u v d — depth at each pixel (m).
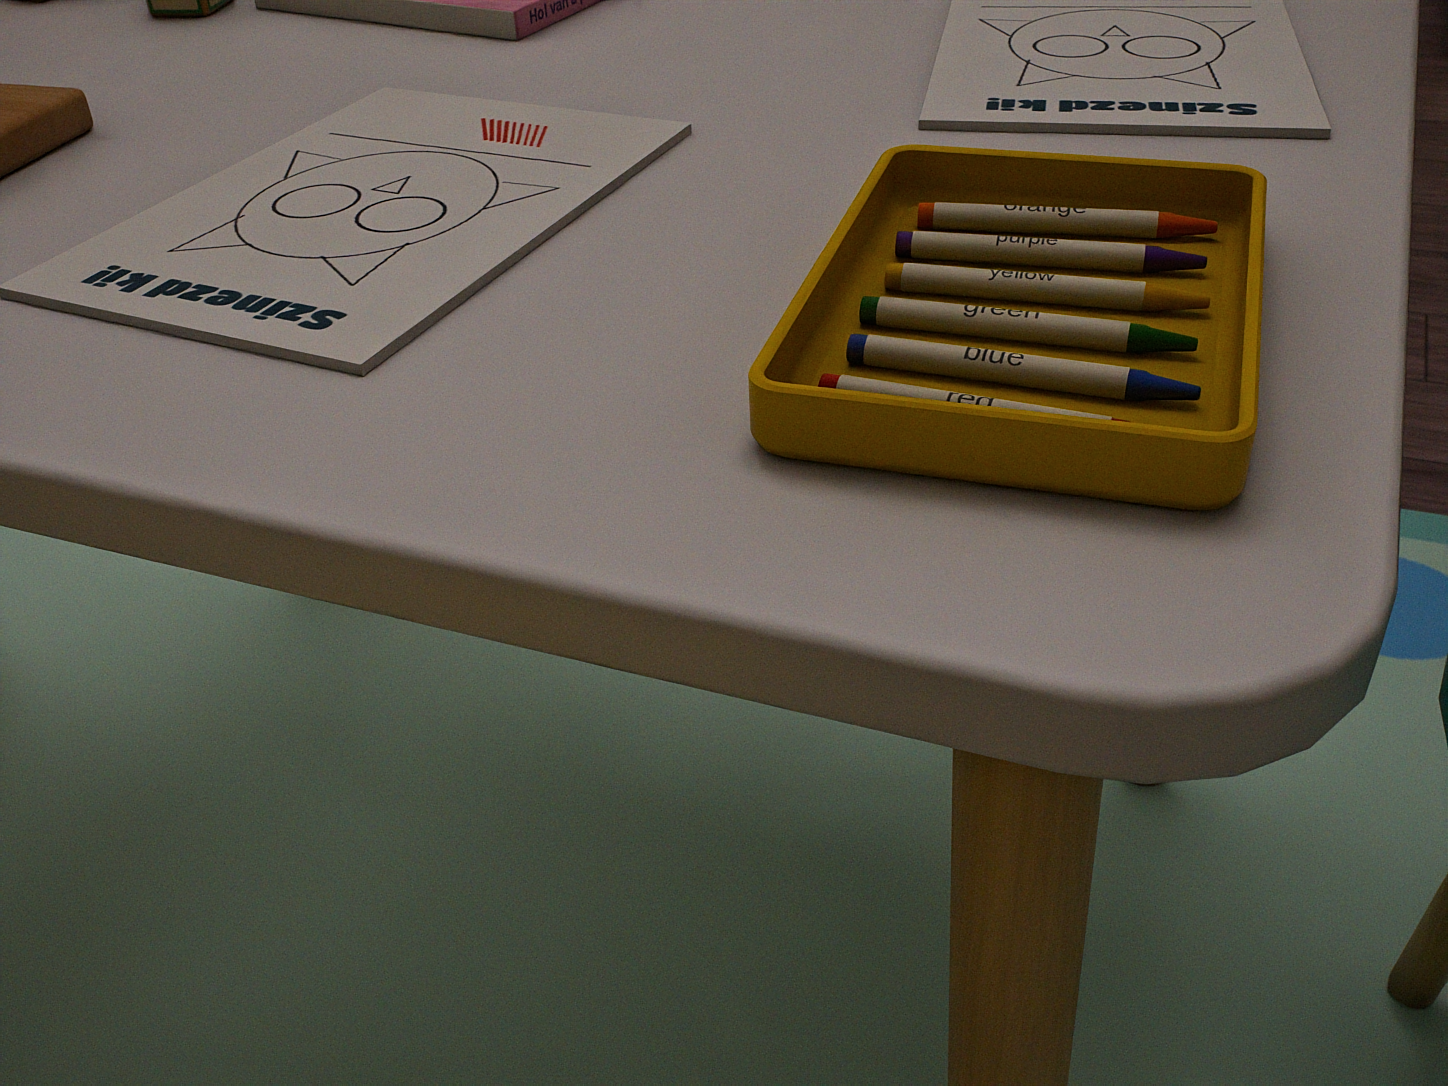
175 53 0.687
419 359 0.417
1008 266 0.437
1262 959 0.856
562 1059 0.826
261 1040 0.847
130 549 0.381
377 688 1.102
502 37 0.676
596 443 0.373
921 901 0.906
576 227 0.490
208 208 0.511
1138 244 0.426
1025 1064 0.445
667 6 0.708
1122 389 0.364
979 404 0.356
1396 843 0.923
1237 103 0.542
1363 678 0.303
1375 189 0.480
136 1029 0.858
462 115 0.579
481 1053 0.832
